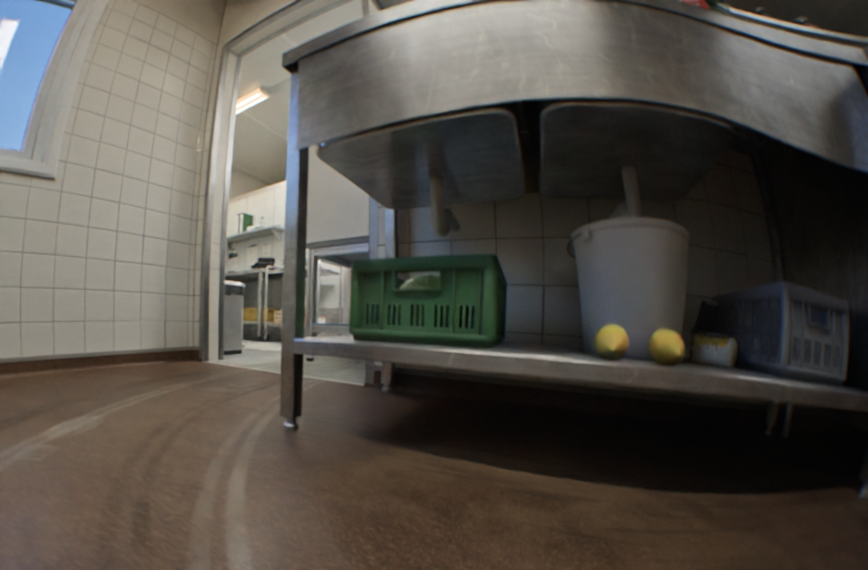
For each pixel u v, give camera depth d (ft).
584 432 2.121
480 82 1.301
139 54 4.264
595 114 1.138
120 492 1.308
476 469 1.650
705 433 1.644
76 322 4.389
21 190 3.414
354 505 1.338
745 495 0.666
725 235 1.480
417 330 2.038
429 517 1.220
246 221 14.740
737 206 1.275
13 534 0.859
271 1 4.562
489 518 1.170
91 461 1.577
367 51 1.648
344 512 1.282
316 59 1.878
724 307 1.332
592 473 1.435
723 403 1.642
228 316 7.375
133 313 5.160
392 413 2.841
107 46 3.753
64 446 1.720
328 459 1.839
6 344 3.566
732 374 0.772
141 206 5.012
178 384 3.851
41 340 3.977
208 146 5.710
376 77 1.644
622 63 0.796
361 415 2.772
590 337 1.796
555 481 1.414
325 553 1.017
